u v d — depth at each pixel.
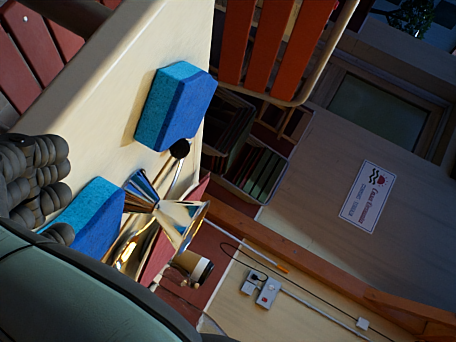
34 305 0.068
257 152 2.975
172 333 0.065
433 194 3.042
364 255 2.847
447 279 2.815
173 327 0.066
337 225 2.917
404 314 2.585
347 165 3.094
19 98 0.587
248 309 2.678
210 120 3.044
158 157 0.409
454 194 3.050
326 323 2.670
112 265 0.411
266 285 2.690
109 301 0.067
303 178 3.037
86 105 0.224
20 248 0.077
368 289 2.619
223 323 2.638
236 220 2.756
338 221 2.929
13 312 0.069
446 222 2.966
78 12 0.312
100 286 0.070
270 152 2.918
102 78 0.226
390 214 2.967
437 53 3.527
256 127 3.172
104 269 0.075
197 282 0.828
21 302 0.069
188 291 2.698
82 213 0.266
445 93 3.534
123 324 0.064
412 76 3.566
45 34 0.568
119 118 0.273
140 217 0.453
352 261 2.828
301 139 3.156
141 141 0.312
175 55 0.307
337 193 3.007
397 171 3.097
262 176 2.856
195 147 0.530
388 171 3.086
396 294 2.760
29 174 0.135
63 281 0.070
